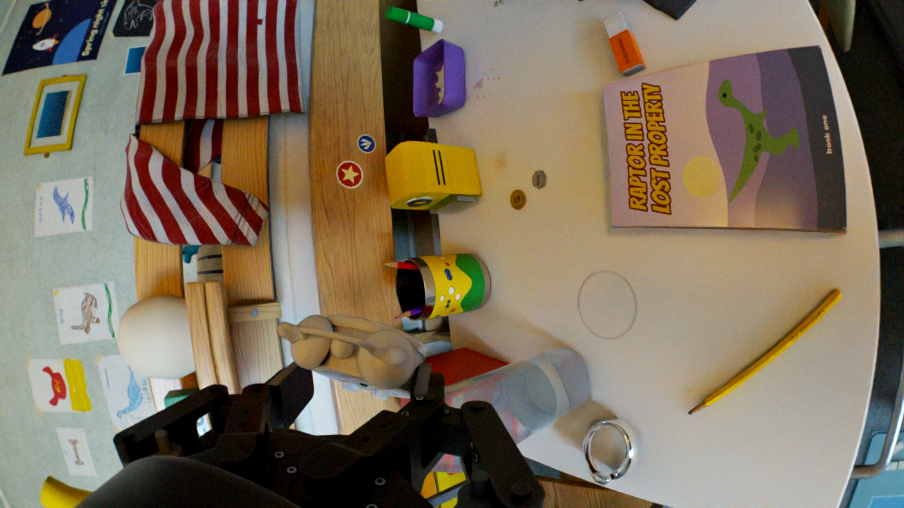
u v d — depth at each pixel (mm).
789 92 147
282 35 432
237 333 393
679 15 213
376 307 505
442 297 406
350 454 80
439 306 408
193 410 103
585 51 302
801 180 152
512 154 402
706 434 224
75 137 833
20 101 626
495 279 442
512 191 407
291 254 476
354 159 504
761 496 169
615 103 270
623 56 258
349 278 486
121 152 965
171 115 345
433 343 1682
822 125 131
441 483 1129
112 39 887
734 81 181
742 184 190
